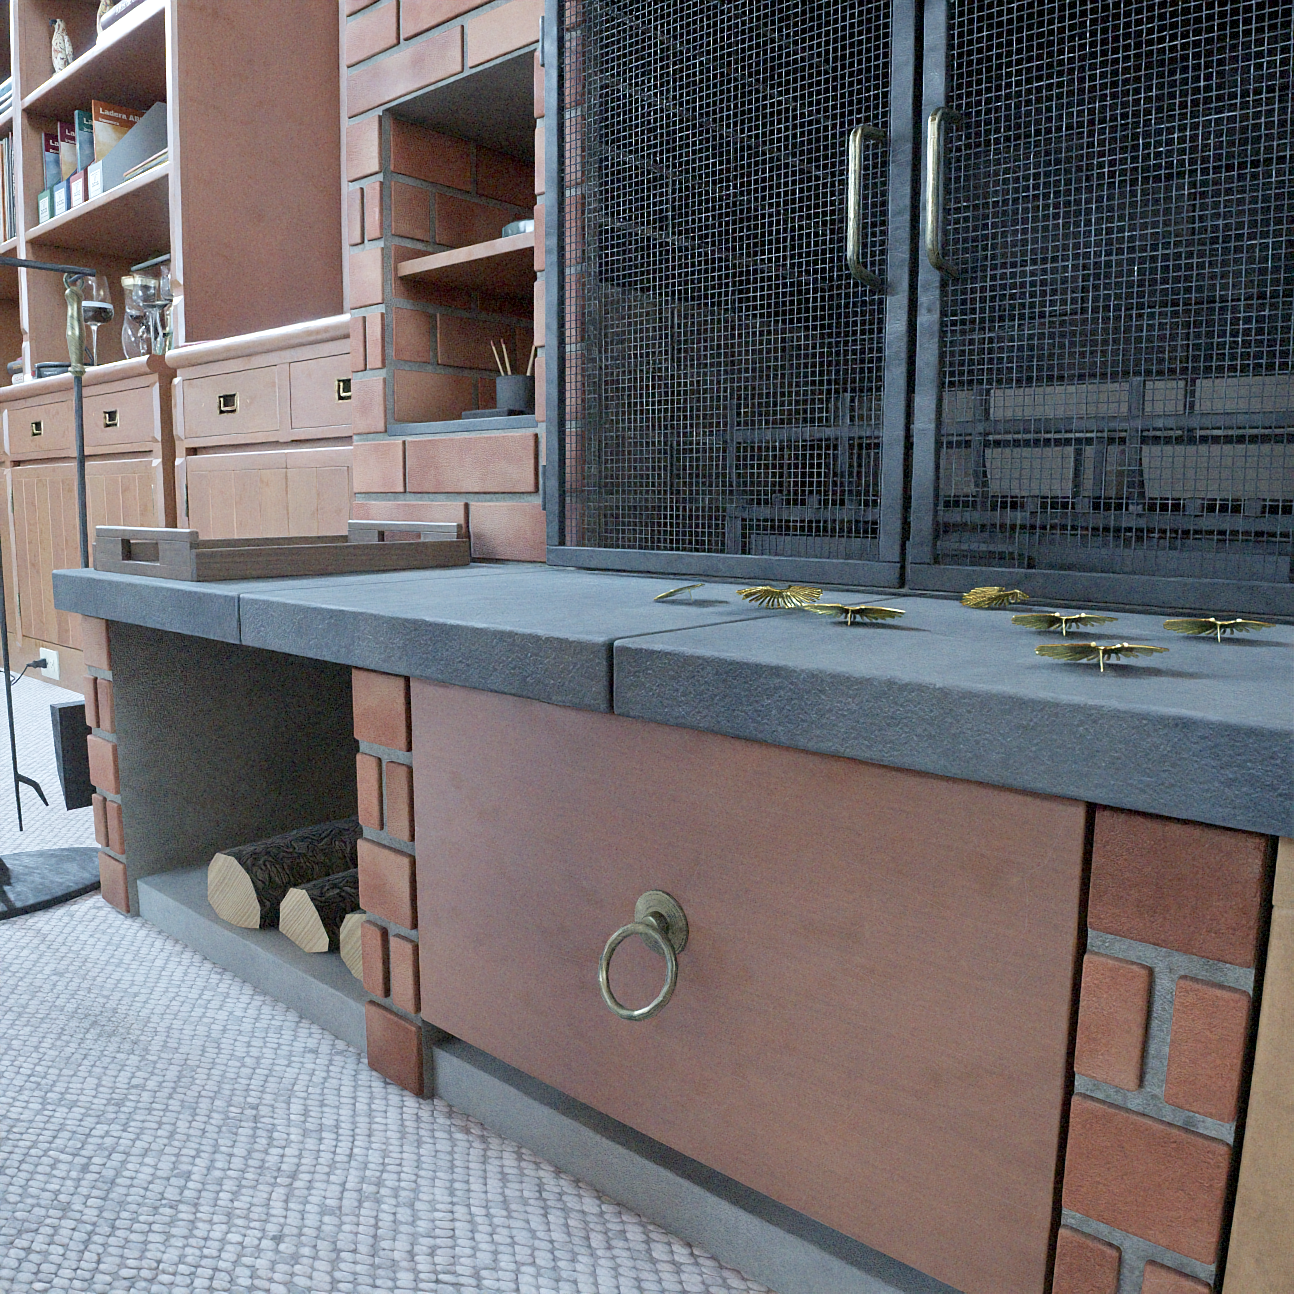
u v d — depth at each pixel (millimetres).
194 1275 636
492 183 1481
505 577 1069
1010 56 1293
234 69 2168
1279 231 1128
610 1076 686
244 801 1292
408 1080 838
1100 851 462
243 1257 654
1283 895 416
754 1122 610
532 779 706
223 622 911
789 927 580
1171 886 443
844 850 551
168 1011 977
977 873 503
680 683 579
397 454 1374
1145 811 426
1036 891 485
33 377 2566
